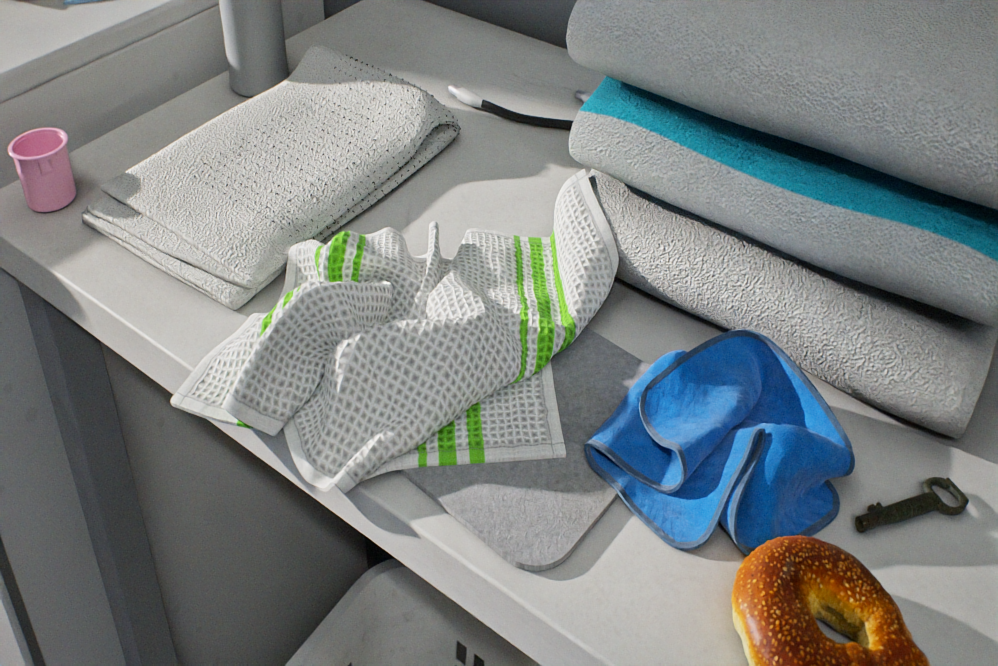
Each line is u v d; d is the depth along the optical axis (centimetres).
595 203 71.1
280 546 141.8
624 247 69.2
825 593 48.8
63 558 105.7
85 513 97.5
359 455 56.0
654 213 69.4
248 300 70.4
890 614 47.6
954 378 57.9
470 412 60.6
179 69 100.4
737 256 64.7
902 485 57.5
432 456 57.7
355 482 55.9
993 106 51.4
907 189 57.3
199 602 128.8
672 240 67.3
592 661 48.9
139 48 95.4
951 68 53.5
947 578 52.4
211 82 98.1
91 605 111.5
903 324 59.8
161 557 119.7
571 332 64.9
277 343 58.7
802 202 59.2
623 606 50.7
